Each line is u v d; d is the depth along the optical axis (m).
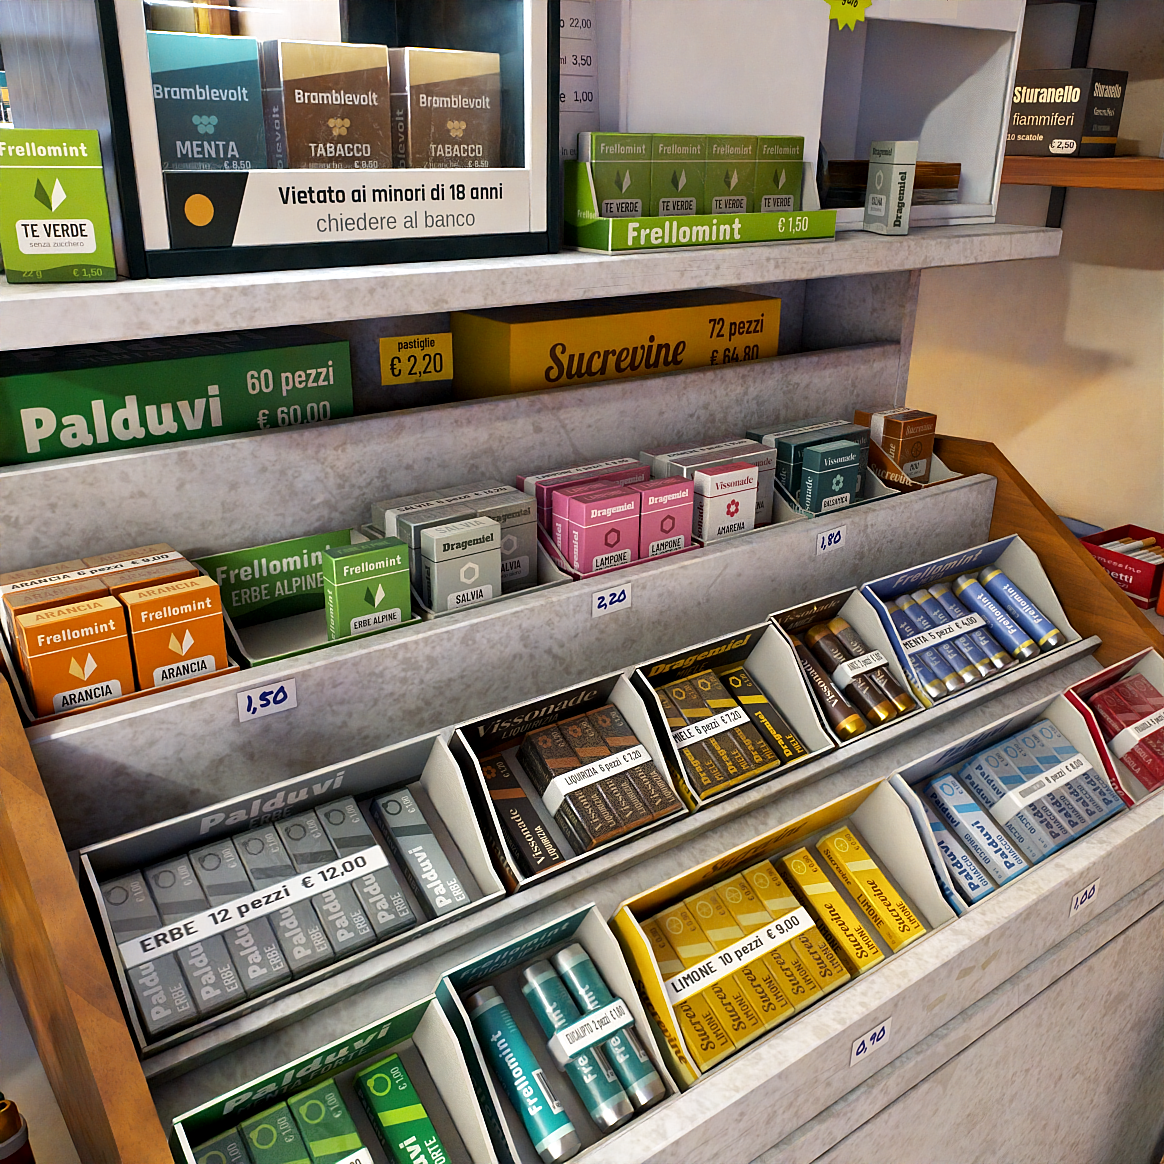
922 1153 0.639
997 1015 0.645
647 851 0.607
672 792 0.623
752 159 0.713
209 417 0.637
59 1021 0.476
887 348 0.947
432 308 0.569
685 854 0.630
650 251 0.651
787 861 0.631
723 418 0.854
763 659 0.725
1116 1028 0.777
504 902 0.557
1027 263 1.407
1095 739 0.757
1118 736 0.794
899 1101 0.601
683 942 0.562
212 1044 0.471
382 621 0.617
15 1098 0.562
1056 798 0.717
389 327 0.785
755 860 0.629
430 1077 0.503
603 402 0.778
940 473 0.930
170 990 0.470
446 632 0.617
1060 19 1.311
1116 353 1.341
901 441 0.899
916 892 0.651
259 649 0.628
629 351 0.808
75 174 0.474
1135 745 0.786
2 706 0.494
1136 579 1.174
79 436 0.595
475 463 0.728
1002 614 0.840
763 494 0.816
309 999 0.496
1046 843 0.693
